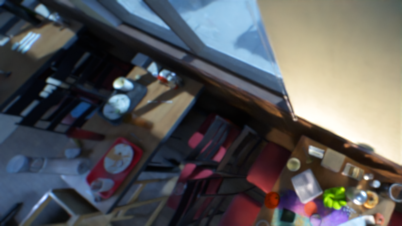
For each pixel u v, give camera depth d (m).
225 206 1.679
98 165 1.094
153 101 1.205
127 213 1.747
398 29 0.243
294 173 0.980
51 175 1.952
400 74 0.315
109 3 1.103
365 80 0.380
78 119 1.379
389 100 0.402
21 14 1.473
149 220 1.544
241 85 0.970
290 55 0.438
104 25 1.292
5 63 1.469
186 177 1.298
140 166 1.079
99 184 1.032
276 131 1.857
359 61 0.336
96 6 1.085
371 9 0.236
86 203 1.151
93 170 1.085
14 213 1.859
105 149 1.137
